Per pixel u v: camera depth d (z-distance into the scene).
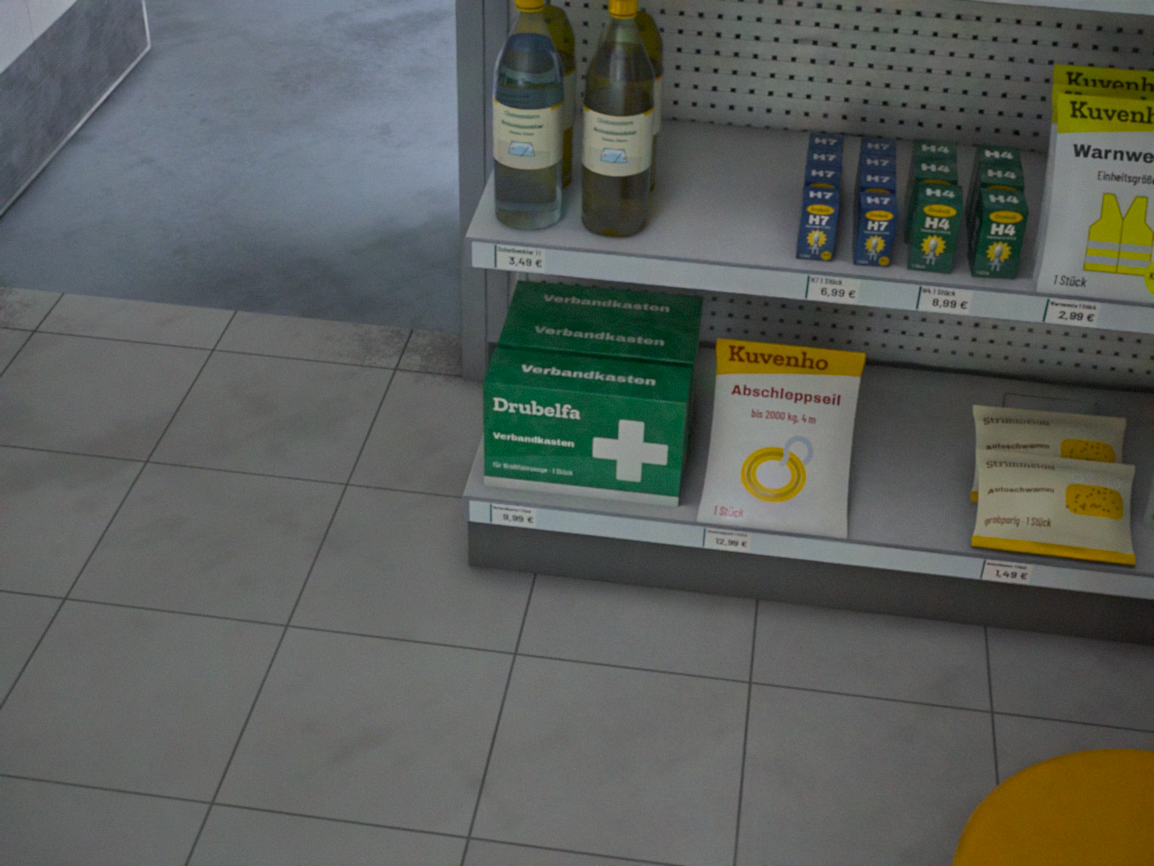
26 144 2.995
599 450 2.067
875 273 1.887
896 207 1.860
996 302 1.867
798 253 1.903
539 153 1.879
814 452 2.053
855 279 1.876
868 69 2.117
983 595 2.113
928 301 1.879
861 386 2.336
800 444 2.052
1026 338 2.319
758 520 2.072
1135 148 1.842
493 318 2.490
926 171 1.901
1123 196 1.841
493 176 2.053
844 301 1.895
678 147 2.132
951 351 2.375
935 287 1.867
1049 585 2.048
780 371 2.076
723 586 2.168
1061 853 1.344
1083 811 1.380
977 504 2.126
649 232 1.950
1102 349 2.312
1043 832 1.361
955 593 2.117
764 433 2.057
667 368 2.065
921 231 1.863
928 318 2.324
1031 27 2.054
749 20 2.102
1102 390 2.345
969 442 2.235
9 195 2.950
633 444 2.053
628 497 2.105
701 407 2.284
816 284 1.887
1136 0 1.676
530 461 2.093
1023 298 1.859
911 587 2.122
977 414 2.173
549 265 1.924
